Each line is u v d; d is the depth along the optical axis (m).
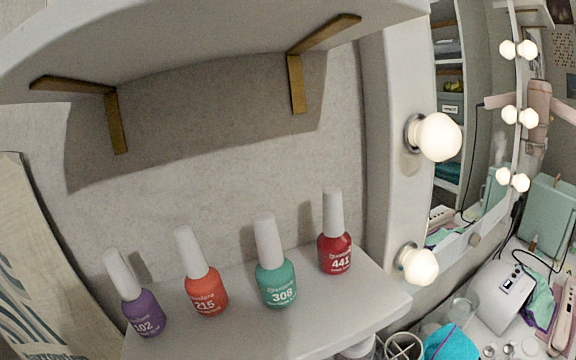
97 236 0.169
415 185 0.226
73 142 0.140
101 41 0.061
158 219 0.189
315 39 0.138
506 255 0.508
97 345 0.155
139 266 0.193
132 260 0.188
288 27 0.116
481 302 0.368
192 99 0.172
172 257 0.203
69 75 0.074
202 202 0.200
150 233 0.189
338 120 0.223
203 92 0.174
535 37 0.413
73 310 0.139
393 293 0.161
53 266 0.128
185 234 0.145
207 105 0.178
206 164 0.192
